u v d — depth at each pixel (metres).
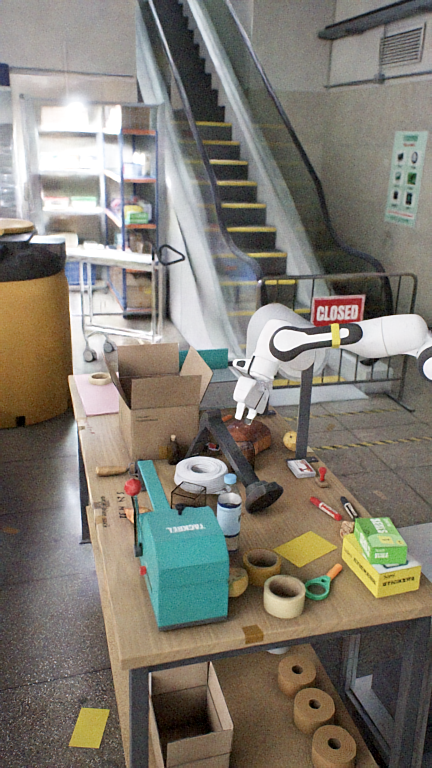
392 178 7.215
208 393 2.689
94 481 2.134
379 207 7.522
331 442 4.451
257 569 1.652
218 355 3.119
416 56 6.659
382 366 5.375
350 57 7.986
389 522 1.739
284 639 1.537
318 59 8.444
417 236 6.831
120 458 2.289
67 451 4.210
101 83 7.867
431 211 6.576
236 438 2.312
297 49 8.335
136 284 7.234
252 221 7.198
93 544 2.934
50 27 7.550
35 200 6.507
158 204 6.852
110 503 2.012
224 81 8.488
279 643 1.581
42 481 3.846
